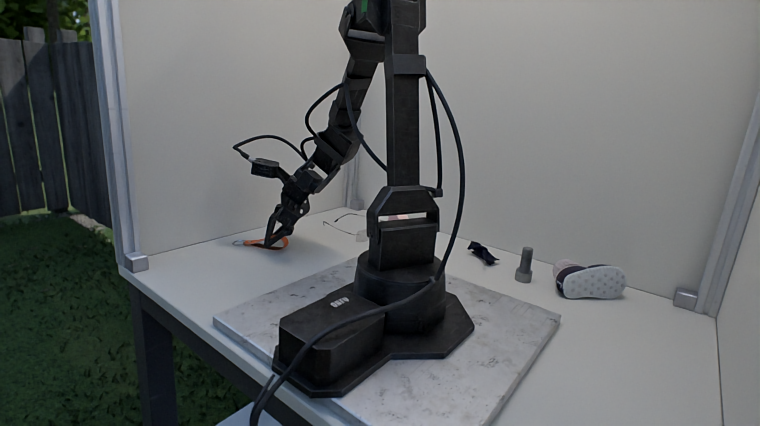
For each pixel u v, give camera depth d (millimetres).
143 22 672
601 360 538
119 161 661
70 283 2018
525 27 807
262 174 769
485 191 918
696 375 520
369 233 534
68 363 1462
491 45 855
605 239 780
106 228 2796
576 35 754
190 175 792
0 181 2698
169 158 753
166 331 758
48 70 2773
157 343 749
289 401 447
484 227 934
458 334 531
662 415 448
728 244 649
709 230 679
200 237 837
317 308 485
